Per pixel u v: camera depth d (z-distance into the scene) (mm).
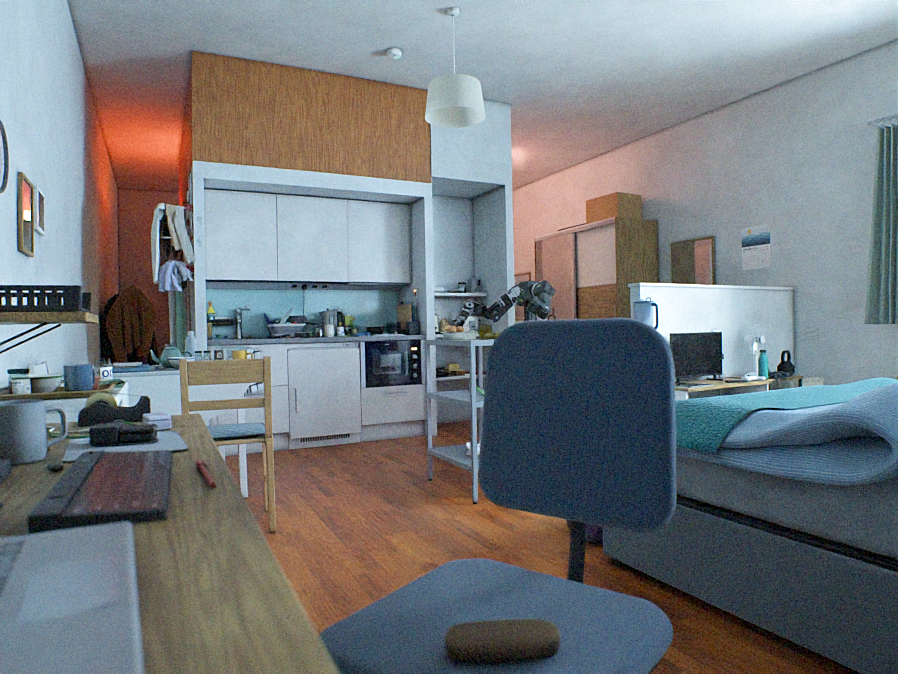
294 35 4091
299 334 4715
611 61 4609
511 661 768
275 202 4825
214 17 3800
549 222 8156
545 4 3763
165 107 5305
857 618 1426
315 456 4418
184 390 2554
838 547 1523
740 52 4437
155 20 3794
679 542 1952
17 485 753
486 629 786
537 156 7210
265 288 5074
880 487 1403
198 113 4271
